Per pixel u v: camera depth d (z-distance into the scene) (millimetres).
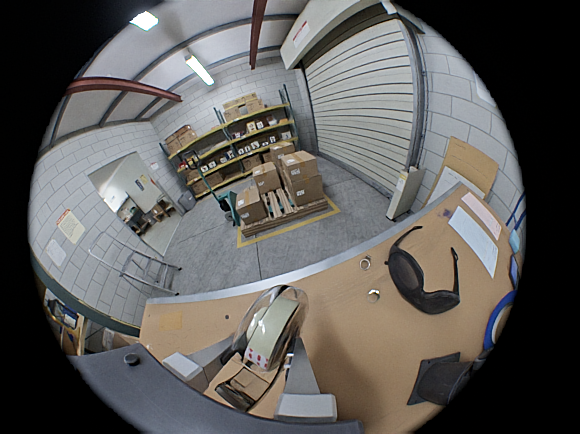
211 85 1780
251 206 1406
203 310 211
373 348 97
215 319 193
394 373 54
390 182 1240
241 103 2010
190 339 164
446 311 65
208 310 209
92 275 471
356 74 776
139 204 3196
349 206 1494
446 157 423
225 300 220
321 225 1423
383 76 514
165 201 3513
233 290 233
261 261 1316
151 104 1260
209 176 3034
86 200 523
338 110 1525
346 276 192
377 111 903
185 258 1694
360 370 81
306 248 1274
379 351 90
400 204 977
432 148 545
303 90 2126
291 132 3023
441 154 475
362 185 1712
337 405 50
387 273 165
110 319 128
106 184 2074
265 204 1772
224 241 1707
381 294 148
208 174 3152
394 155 1006
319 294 187
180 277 1438
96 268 563
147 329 177
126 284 956
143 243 1521
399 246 186
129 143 1280
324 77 1269
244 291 226
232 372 116
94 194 661
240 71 1697
